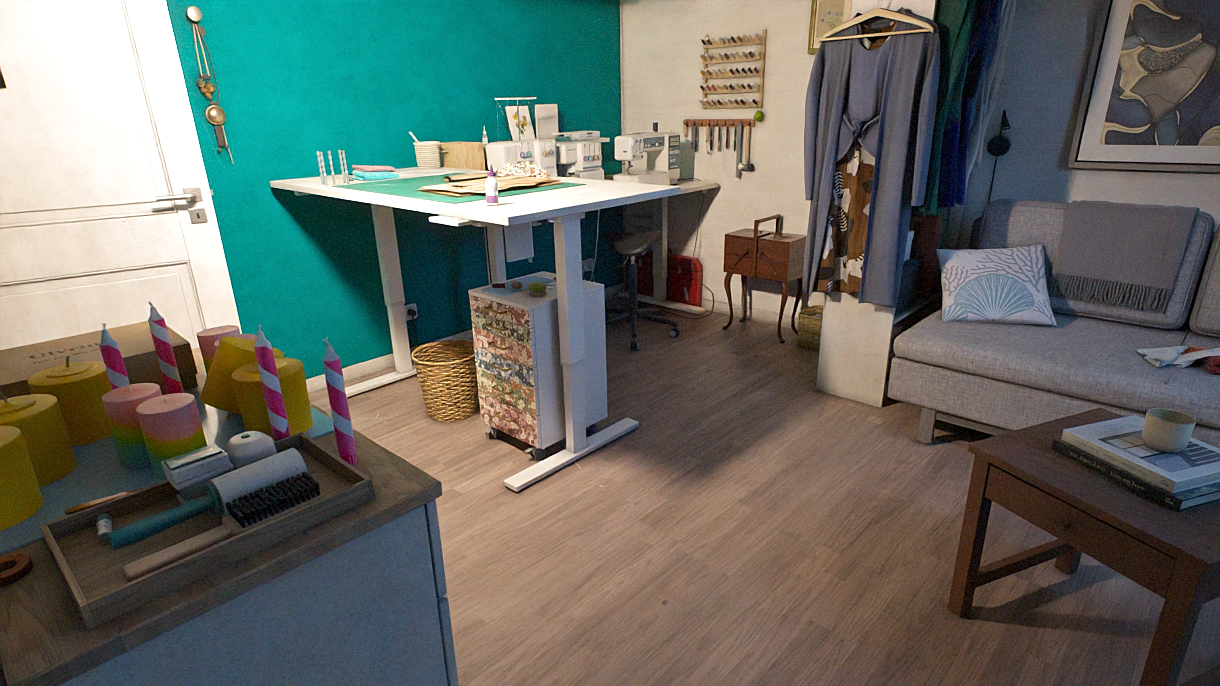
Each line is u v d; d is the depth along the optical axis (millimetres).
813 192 2888
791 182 3811
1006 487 1616
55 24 2138
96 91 2234
